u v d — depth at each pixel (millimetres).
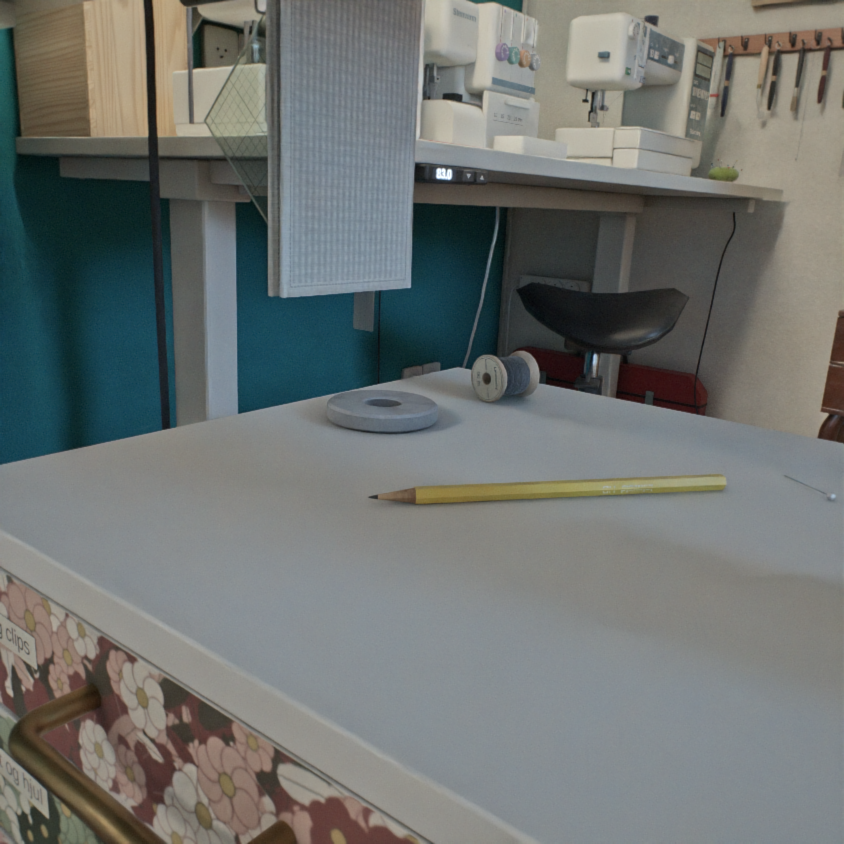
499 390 521
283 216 534
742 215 2098
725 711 214
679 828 173
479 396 536
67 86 1207
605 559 303
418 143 902
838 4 1888
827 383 1781
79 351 1505
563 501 361
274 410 488
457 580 280
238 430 443
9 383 1415
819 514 360
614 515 347
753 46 1999
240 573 278
